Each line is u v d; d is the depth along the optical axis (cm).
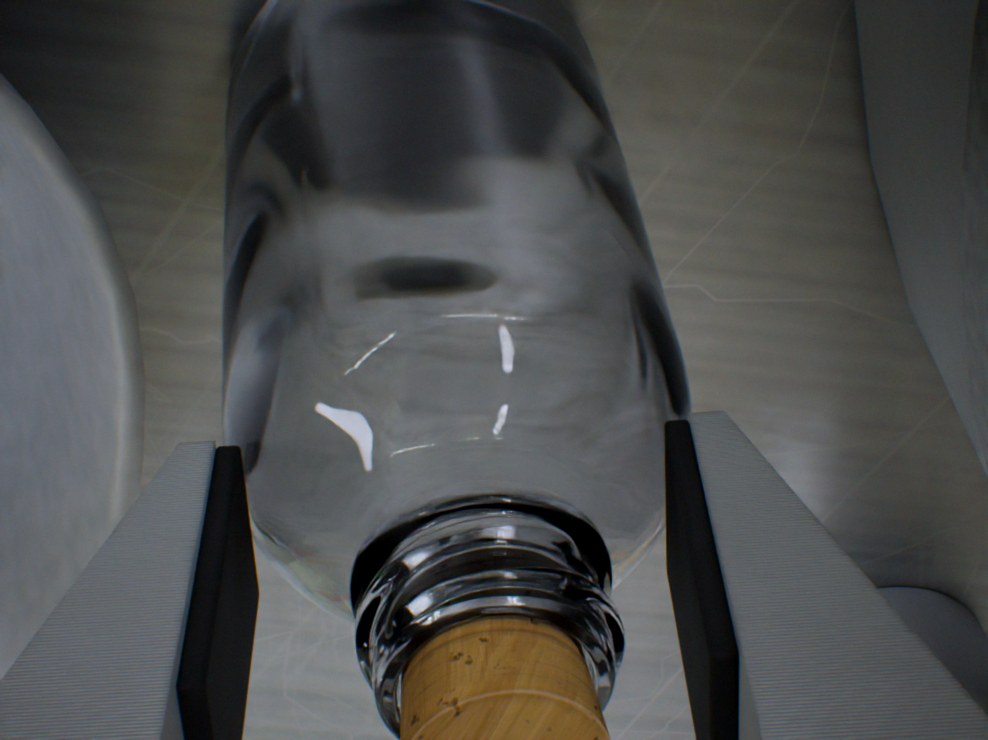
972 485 27.3
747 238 24.7
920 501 27.4
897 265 25.1
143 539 15.8
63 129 22.9
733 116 23.7
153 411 25.3
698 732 15.6
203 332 24.7
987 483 27.3
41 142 18.5
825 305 25.4
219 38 22.5
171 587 15.2
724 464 16.4
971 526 27.7
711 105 23.6
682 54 23.1
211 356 24.9
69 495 21.9
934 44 19.3
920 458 27.0
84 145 23.1
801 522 15.6
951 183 19.3
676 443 16.8
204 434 25.6
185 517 16.1
